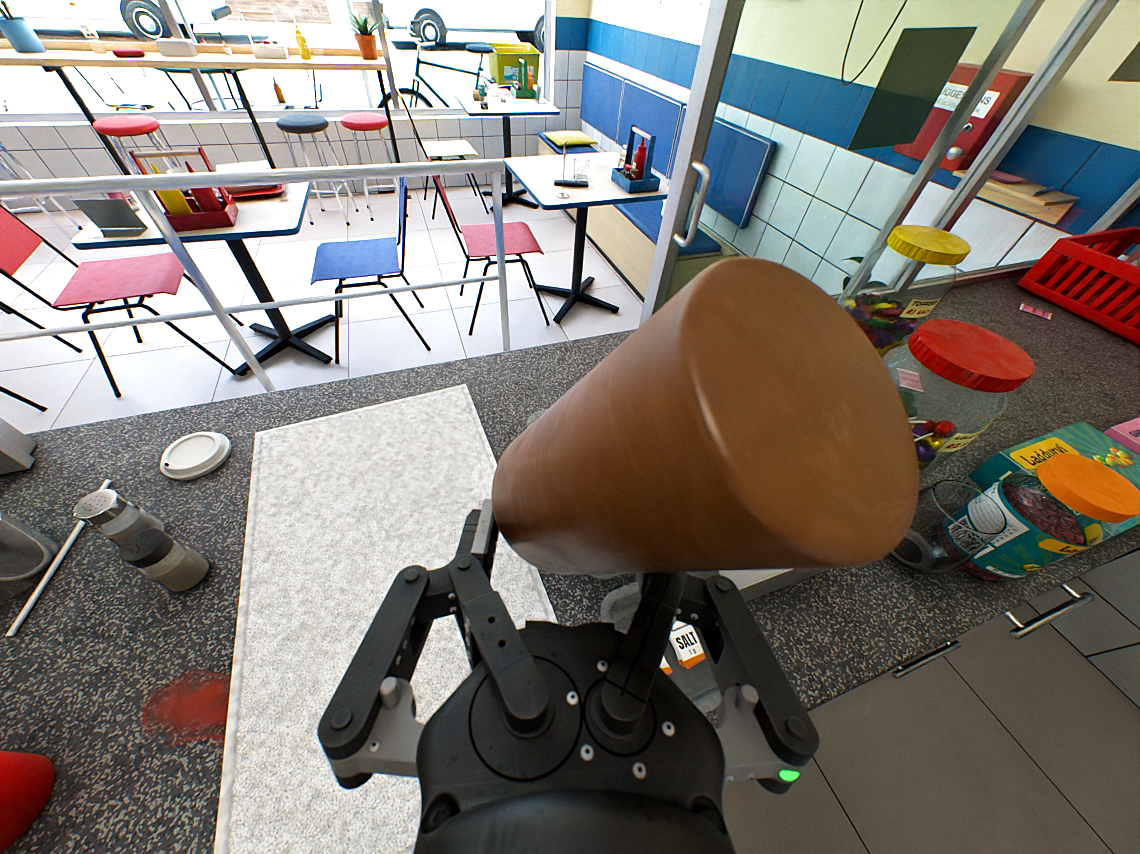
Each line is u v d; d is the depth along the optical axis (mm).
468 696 118
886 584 517
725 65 497
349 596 471
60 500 539
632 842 75
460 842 79
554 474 124
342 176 1402
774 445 75
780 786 119
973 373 449
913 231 712
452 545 518
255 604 461
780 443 76
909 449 96
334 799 357
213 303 1548
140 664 420
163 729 387
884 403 98
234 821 345
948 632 482
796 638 468
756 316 87
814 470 78
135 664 420
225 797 355
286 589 473
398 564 499
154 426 629
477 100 3225
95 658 422
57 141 2956
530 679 115
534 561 171
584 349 812
